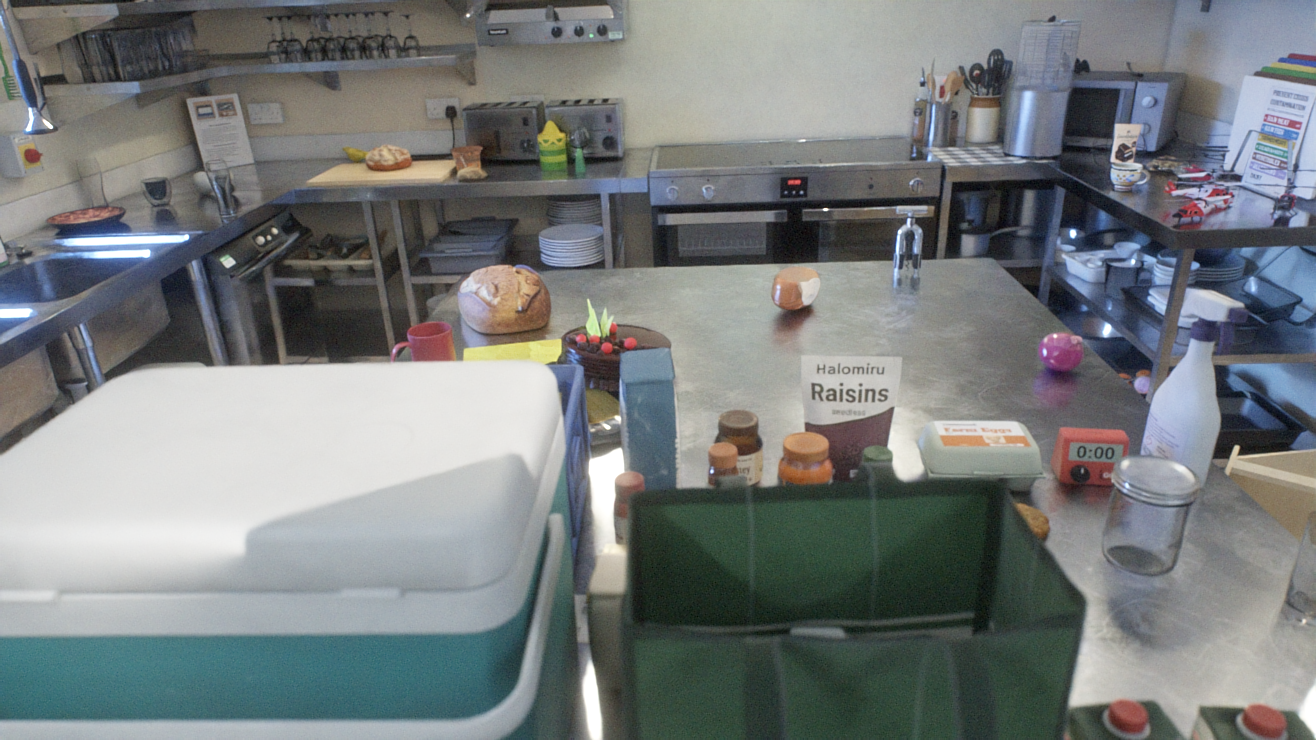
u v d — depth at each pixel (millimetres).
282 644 606
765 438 1369
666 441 1161
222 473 636
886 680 586
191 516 584
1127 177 2740
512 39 3338
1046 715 586
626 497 1067
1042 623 548
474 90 3761
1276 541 1076
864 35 3607
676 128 3794
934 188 3263
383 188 3299
